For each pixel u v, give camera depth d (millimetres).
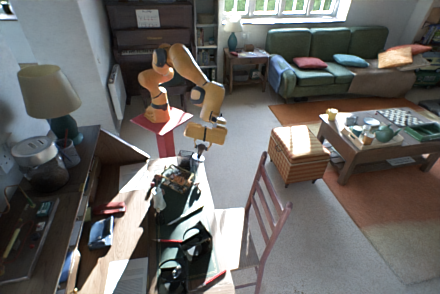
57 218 856
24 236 781
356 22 4106
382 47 4178
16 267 707
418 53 3686
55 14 2092
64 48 2258
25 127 1097
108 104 2684
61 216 862
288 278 1728
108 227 1045
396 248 1922
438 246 1951
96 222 1094
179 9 3139
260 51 3744
